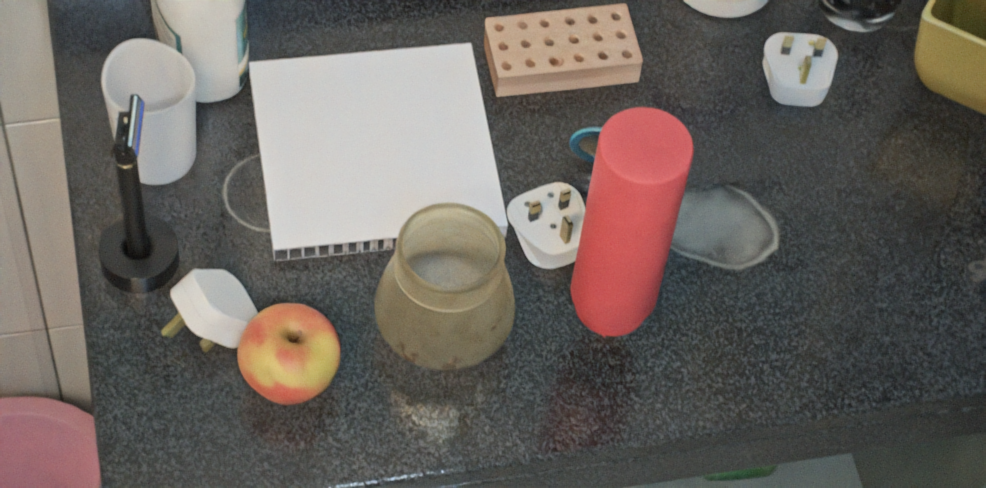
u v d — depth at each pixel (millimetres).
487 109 1419
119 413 1275
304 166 1366
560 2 1474
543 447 1281
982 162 1423
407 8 1462
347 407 1287
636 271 1217
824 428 1320
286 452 1268
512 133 1409
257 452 1266
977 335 1347
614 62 1421
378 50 1440
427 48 1426
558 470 1297
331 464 1265
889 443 1359
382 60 1418
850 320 1346
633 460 1305
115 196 1360
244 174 1377
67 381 1911
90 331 1304
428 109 1398
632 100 1431
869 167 1414
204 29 1338
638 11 1475
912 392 1320
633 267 1213
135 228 1292
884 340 1340
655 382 1312
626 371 1315
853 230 1385
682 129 1162
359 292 1333
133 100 1216
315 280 1336
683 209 1384
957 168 1419
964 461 1565
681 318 1339
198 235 1348
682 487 1789
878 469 1758
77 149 1378
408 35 1449
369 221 1346
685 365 1320
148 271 1310
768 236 1378
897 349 1337
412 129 1388
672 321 1337
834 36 1474
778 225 1383
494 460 1274
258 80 1401
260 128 1380
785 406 1309
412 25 1454
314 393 1262
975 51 1374
